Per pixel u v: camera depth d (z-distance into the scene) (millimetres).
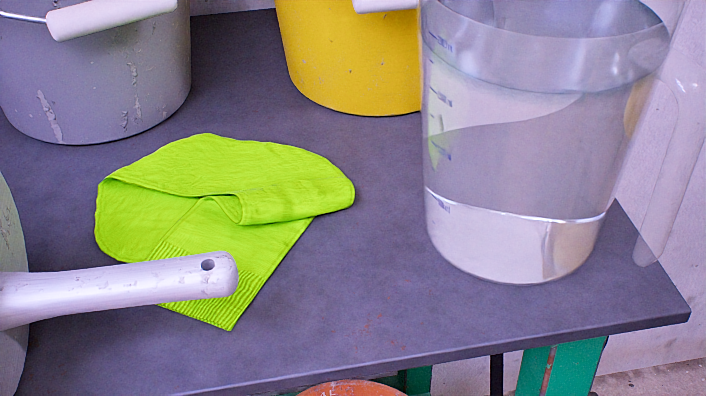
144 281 431
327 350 475
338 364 468
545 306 500
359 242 544
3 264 447
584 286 512
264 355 473
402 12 577
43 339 483
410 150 619
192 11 796
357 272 523
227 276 432
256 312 498
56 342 481
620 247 538
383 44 596
